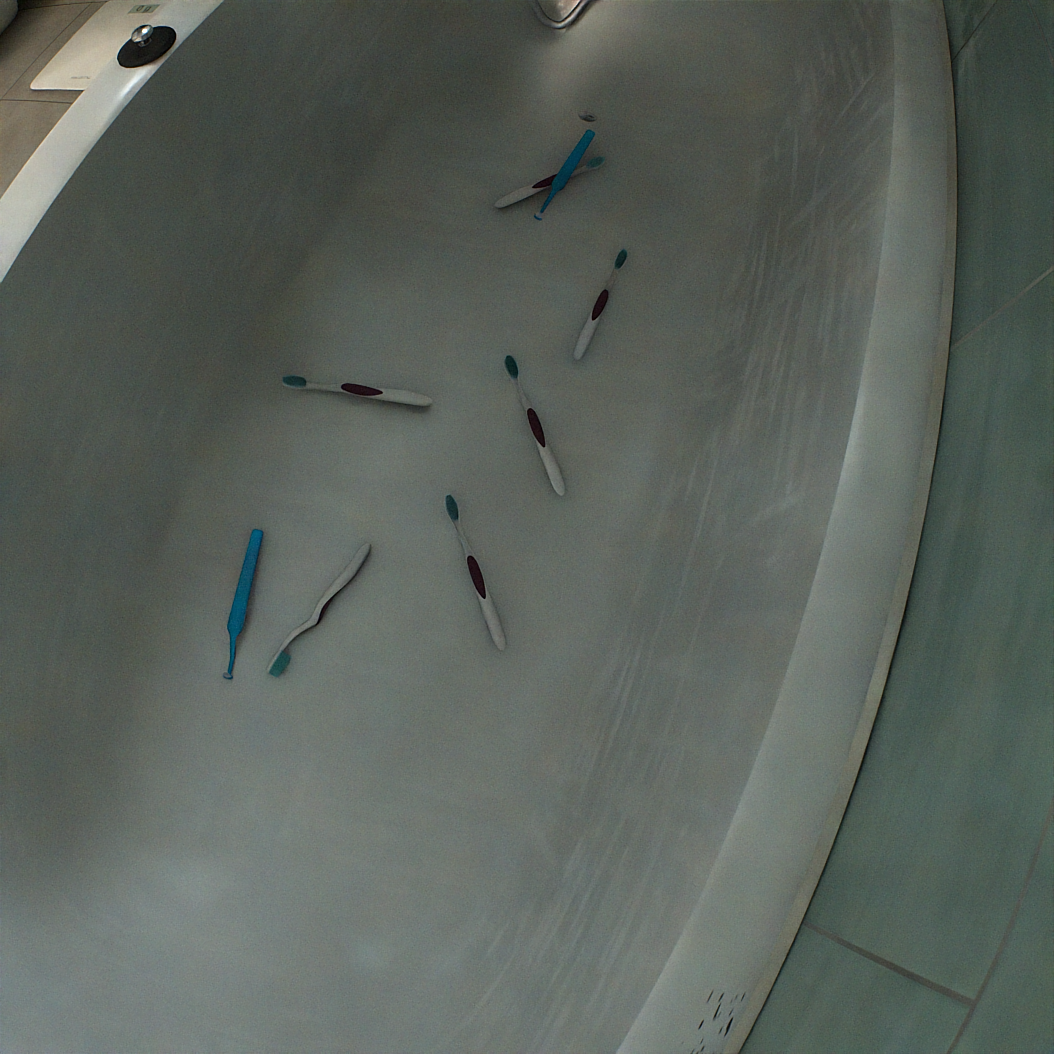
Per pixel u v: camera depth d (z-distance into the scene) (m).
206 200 0.683
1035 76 0.390
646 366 0.930
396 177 0.954
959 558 0.404
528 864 0.739
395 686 0.833
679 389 0.914
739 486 0.667
